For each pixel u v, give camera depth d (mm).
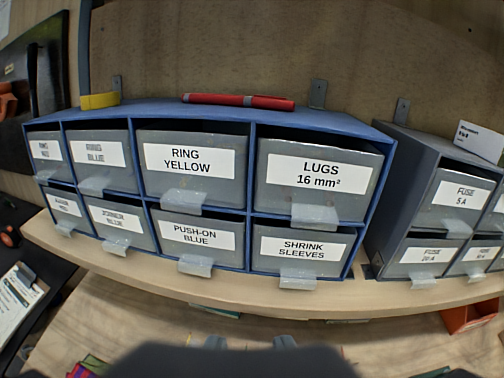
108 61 264
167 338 298
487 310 335
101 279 363
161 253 231
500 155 171
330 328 366
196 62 277
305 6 234
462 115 291
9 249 314
